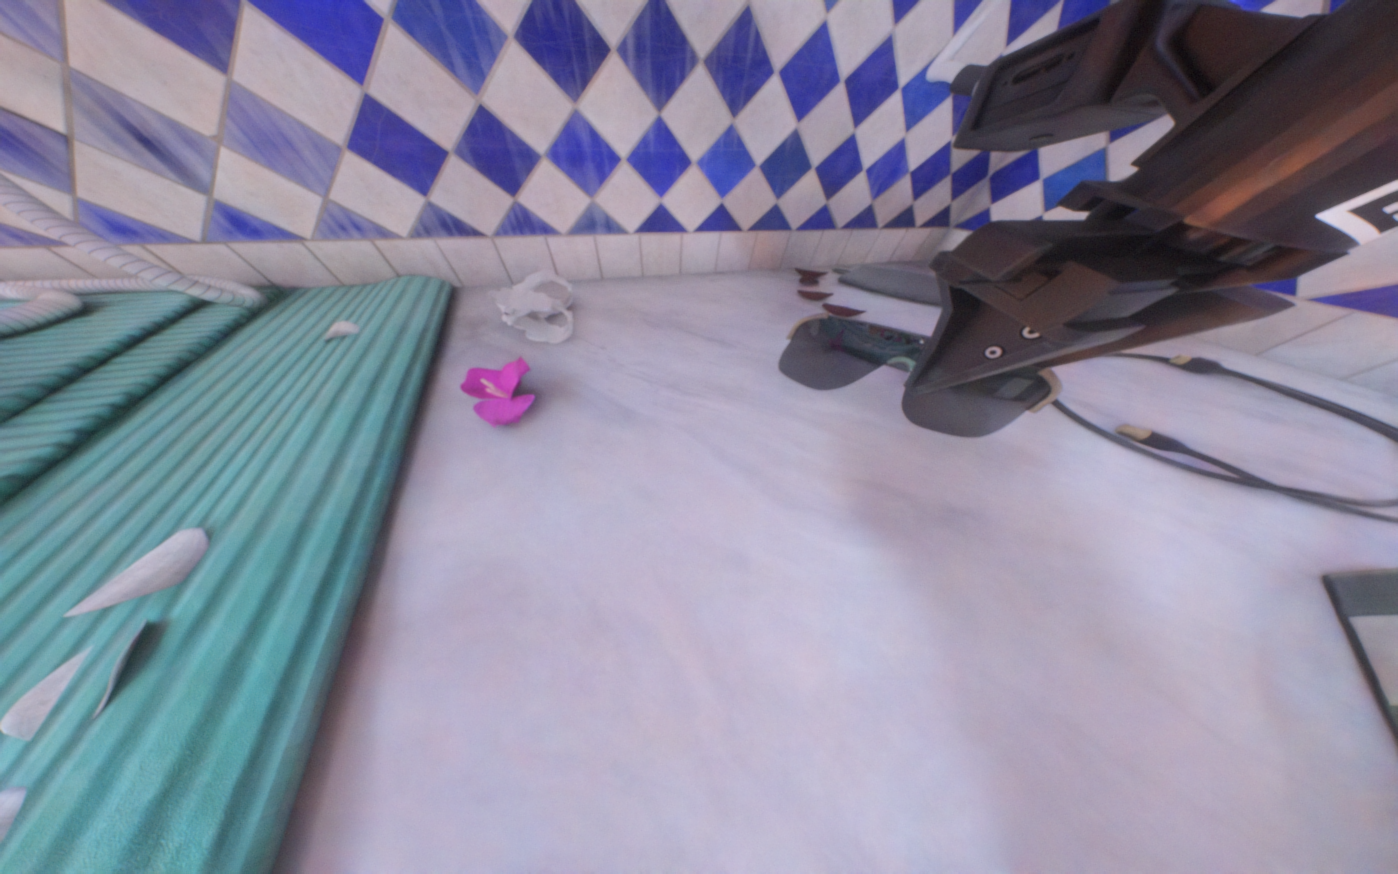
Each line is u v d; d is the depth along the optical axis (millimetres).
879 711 92
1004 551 132
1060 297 83
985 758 86
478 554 122
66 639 87
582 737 86
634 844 73
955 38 129
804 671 99
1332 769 87
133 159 208
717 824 76
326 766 80
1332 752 90
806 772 83
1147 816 79
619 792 79
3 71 172
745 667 99
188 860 62
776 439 177
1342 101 61
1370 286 241
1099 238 85
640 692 93
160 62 183
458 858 71
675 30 230
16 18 162
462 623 104
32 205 162
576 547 125
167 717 74
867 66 281
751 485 152
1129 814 80
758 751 85
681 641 103
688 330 277
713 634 105
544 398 196
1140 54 86
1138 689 99
